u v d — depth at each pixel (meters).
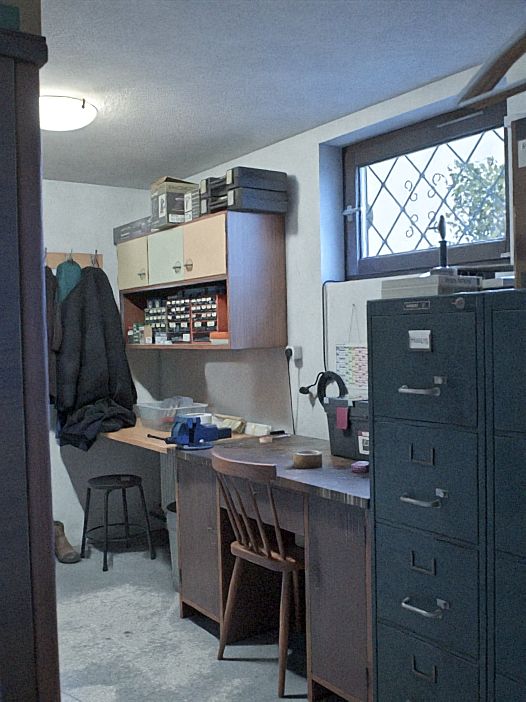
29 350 1.265
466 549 1.749
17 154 1.254
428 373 1.831
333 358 3.117
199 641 2.827
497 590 1.676
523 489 1.609
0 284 1.236
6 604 1.246
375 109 2.847
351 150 3.174
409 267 2.894
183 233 3.488
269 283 3.313
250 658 2.668
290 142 3.308
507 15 2.033
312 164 3.184
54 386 3.879
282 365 3.425
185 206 3.537
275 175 3.230
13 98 1.245
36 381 1.273
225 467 2.469
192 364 4.141
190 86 2.582
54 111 2.619
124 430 3.808
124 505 4.067
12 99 1.244
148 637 2.874
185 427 2.969
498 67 1.182
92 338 3.948
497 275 2.405
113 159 3.629
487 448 1.688
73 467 4.161
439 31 2.141
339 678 2.210
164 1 1.906
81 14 1.968
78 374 3.947
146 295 4.247
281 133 3.232
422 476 1.860
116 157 3.590
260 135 3.257
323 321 3.137
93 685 2.477
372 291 2.903
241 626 2.831
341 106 2.858
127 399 4.090
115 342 4.016
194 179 4.045
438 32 2.149
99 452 4.257
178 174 4.015
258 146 3.451
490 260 2.591
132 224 4.042
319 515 2.263
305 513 2.320
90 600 3.293
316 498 2.272
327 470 2.460
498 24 2.095
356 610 2.134
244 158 3.624
